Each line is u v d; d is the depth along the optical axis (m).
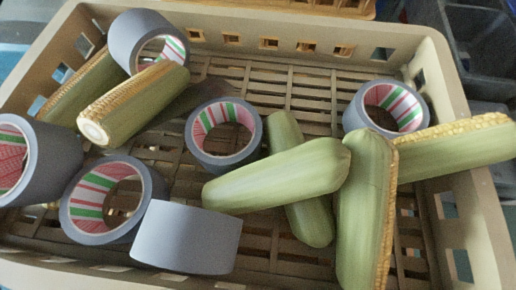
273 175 0.195
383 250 0.194
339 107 0.342
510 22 1.522
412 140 0.222
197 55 0.385
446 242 0.243
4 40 2.295
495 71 1.597
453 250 1.676
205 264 0.170
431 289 0.241
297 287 0.237
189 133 0.261
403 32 0.310
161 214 0.179
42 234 0.260
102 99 0.224
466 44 1.807
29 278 0.179
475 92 1.438
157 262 0.162
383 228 0.191
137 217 0.221
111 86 0.317
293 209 0.233
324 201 0.233
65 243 0.256
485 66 1.680
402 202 0.281
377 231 0.190
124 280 0.182
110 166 0.252
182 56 0.338
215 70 0.370
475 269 0.206
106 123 0.211
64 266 0.200
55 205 0.254
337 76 0.368
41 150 0.213
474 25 1.679
